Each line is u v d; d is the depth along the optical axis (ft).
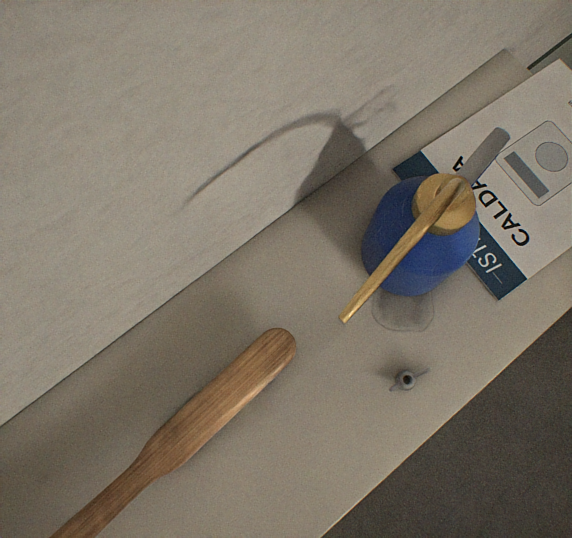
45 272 0.814
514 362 5.623
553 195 1.422
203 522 1.188
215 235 1.190
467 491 5.253
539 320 1.334
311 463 1.228
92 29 0.507
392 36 0.977
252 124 0.883
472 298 1.347
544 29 1.723
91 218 0.779
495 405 5.494
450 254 1.098
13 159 0.575
